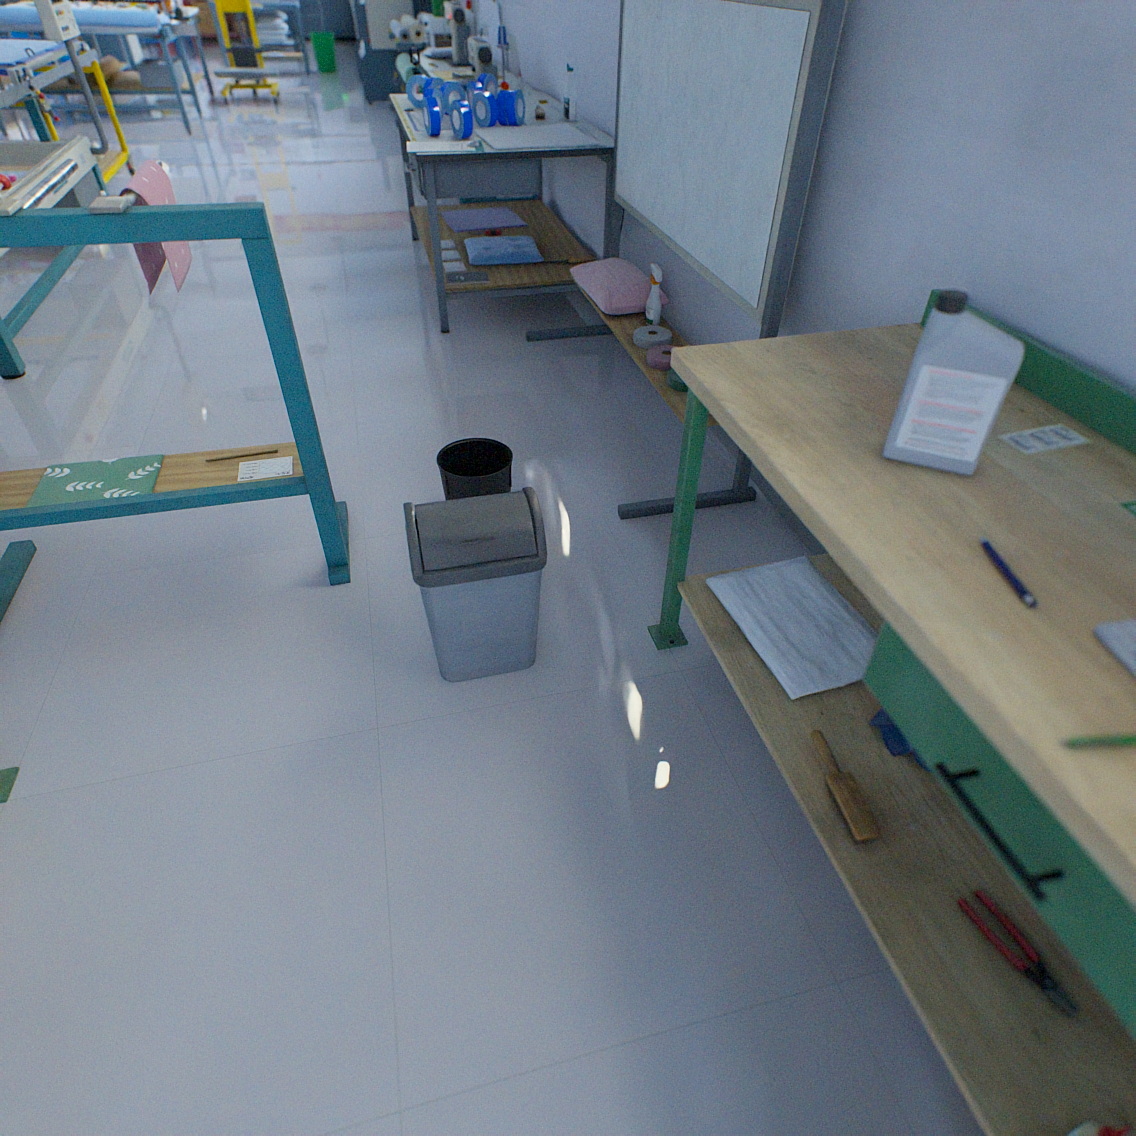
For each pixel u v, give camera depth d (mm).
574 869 1556
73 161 1963
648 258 3424
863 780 1475
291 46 13930
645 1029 1330
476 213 4694
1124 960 740
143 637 2073
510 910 1489
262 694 1916
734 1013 1352
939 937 1244
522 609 1827
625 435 2977
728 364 1512
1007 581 989
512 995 1370
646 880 1540
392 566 2322
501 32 4804
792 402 1384
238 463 2188
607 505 2593
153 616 2138
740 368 1497
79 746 1791
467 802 1676
